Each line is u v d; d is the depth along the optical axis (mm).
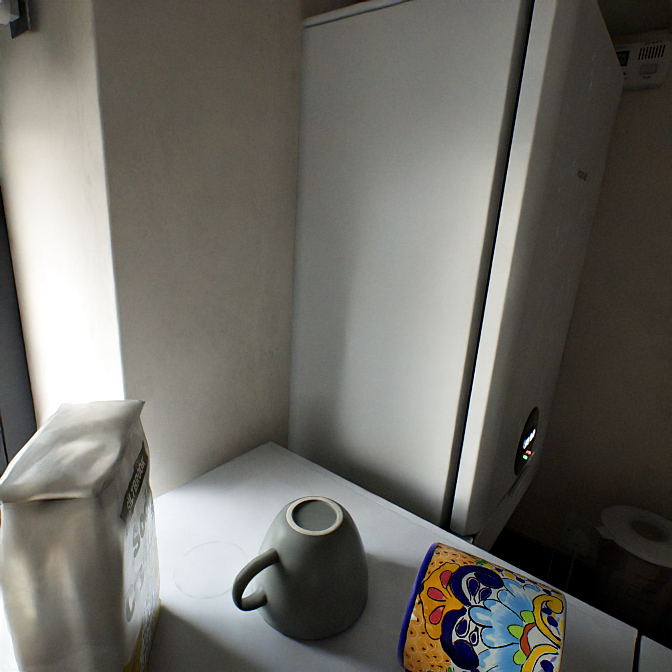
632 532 792
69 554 213
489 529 607
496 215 461
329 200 580
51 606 219
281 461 583
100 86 391
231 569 406
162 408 518
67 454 234
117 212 427
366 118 524
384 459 606
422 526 478
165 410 522
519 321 481
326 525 361
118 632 238
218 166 505
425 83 472
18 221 573
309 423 686
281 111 560
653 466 903
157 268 473
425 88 473
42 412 661
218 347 564
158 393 509
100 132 401
